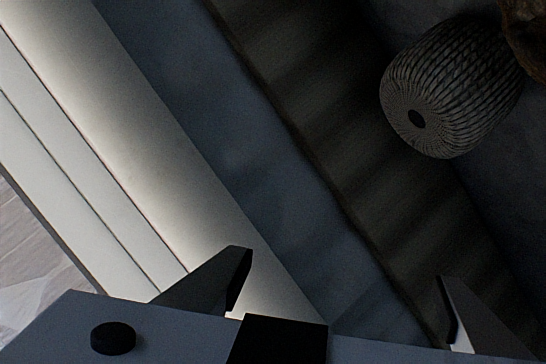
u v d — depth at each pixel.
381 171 0.427
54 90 0.355
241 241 0.409
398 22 0.394
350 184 0.416
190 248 0.394
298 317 0.429
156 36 0.402
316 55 0.404
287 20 0.394
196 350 0.072
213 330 0.078
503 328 0.140
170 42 0.402
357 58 0.418
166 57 0.395
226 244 0.405
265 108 0.428
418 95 0.313
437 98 0.303
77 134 0.382
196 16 0.413
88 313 0.078
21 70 0.366
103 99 0.368
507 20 0.238
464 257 0.463
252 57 0.384
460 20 0.325
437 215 0.450
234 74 0.424
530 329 0.498
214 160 0.408
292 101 0.396
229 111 0.425
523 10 0.207
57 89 0.356
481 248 0.471
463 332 0.138
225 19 0.376
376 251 0.434
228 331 0.078
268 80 0.389
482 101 0.306
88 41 0.363
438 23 0.339
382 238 0.428
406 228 0.437
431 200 0.447
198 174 0.396
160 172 0.385
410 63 0.313
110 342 0.068
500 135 0.386
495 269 0.478
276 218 0.434
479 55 0.306
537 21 0.208
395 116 0.345
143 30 0.399
